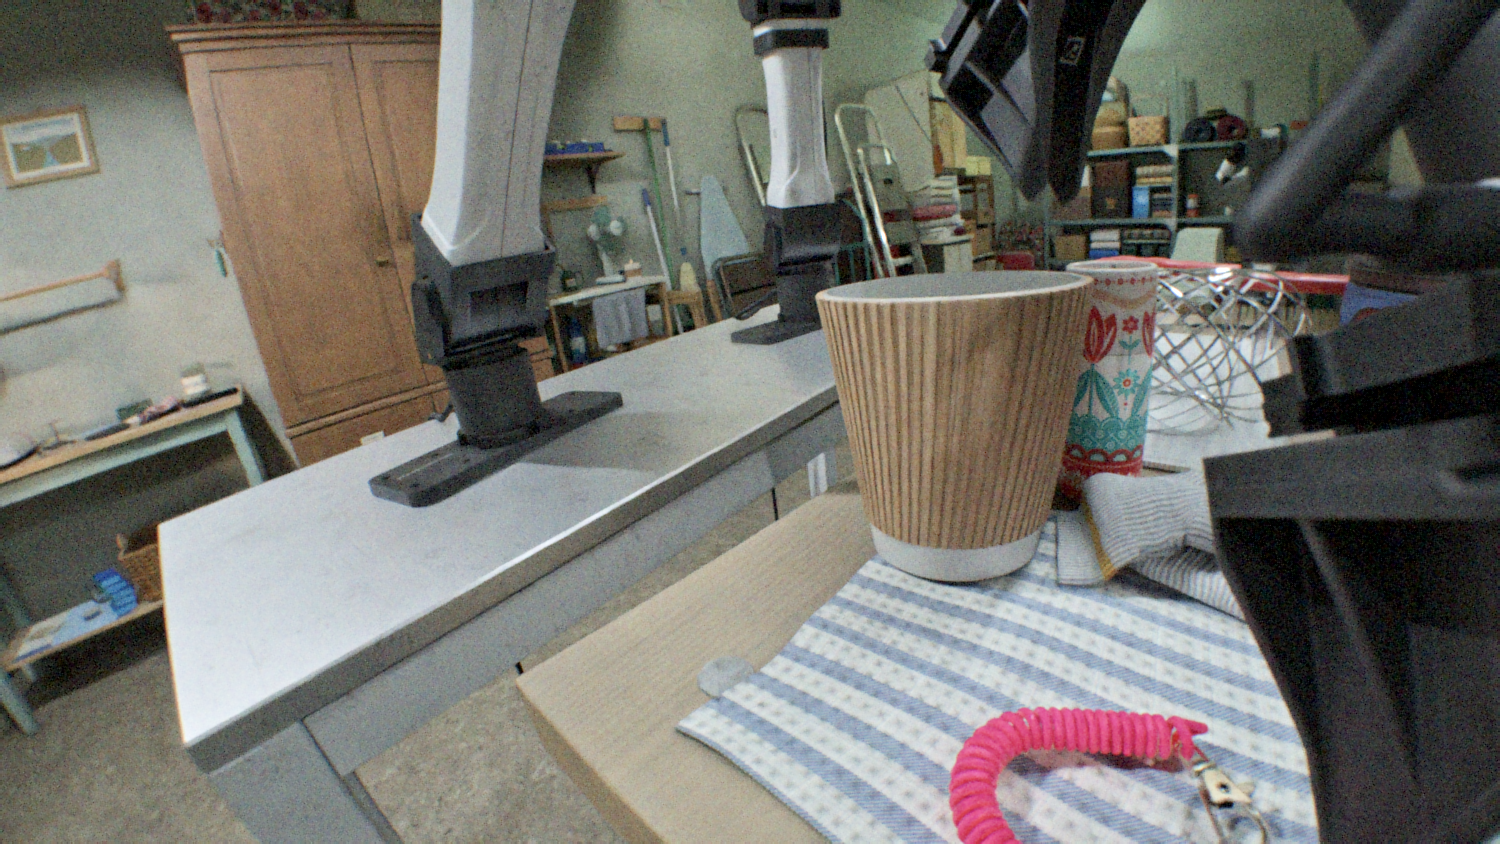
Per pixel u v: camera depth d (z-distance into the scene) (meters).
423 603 0.231
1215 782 0.111
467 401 0.381
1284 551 0.085
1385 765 0.065
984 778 0.126
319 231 1.637
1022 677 0.170
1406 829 0.060
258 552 0.294
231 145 1.409
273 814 0.177
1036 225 5.426
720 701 0.177
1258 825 0.100
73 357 1.482
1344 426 0.075
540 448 0.406
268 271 1.552
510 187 0.298
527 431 0.405
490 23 0.227
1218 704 0.143
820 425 0.458
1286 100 3.743
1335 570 0.065
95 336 1.524
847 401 0.219
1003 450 0.190
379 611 0.227
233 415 1.583
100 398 1.560
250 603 0.240
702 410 0.441
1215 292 0.282
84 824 0.934
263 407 1.969
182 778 1.097
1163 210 4.235
